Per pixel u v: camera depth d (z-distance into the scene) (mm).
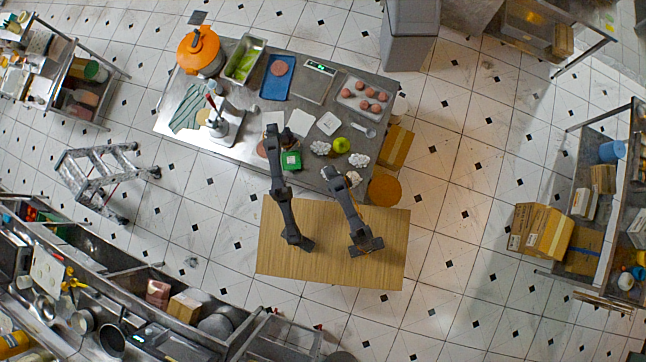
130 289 2319
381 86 1692
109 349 1495
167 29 2810
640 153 1486
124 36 2849
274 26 2722
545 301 2315
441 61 2587
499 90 2529
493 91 2531
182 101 1746
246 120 1722
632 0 2530
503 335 2314
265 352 1901
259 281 2499
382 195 2266
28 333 1136
